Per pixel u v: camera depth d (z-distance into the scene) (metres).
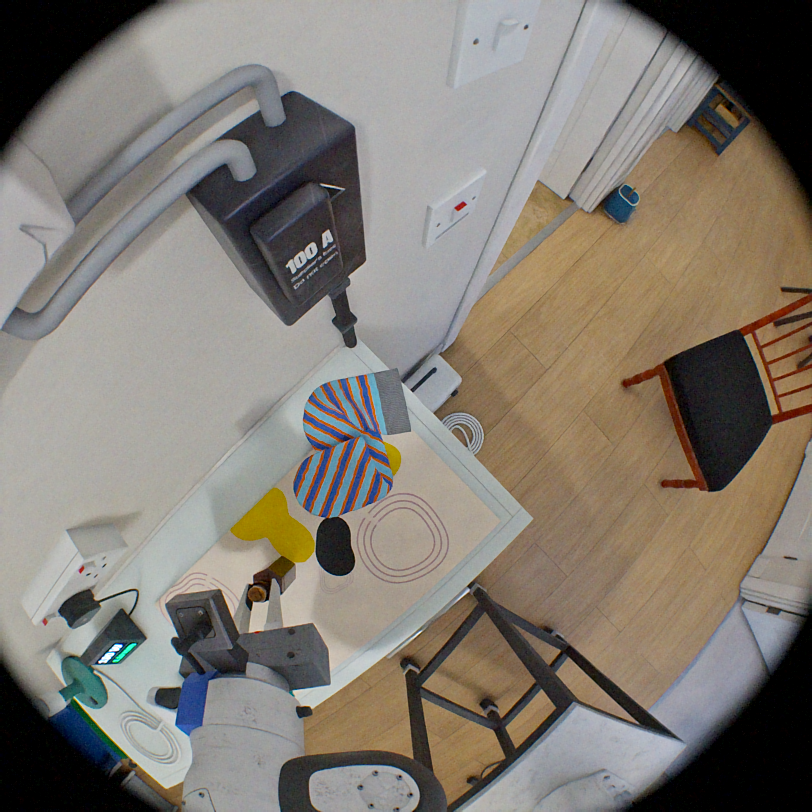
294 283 0.199
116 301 0.182
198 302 0.246
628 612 1.262
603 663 1.230
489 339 1.401
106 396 0.231
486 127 0.326
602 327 1.417
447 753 1.173
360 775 0.181
